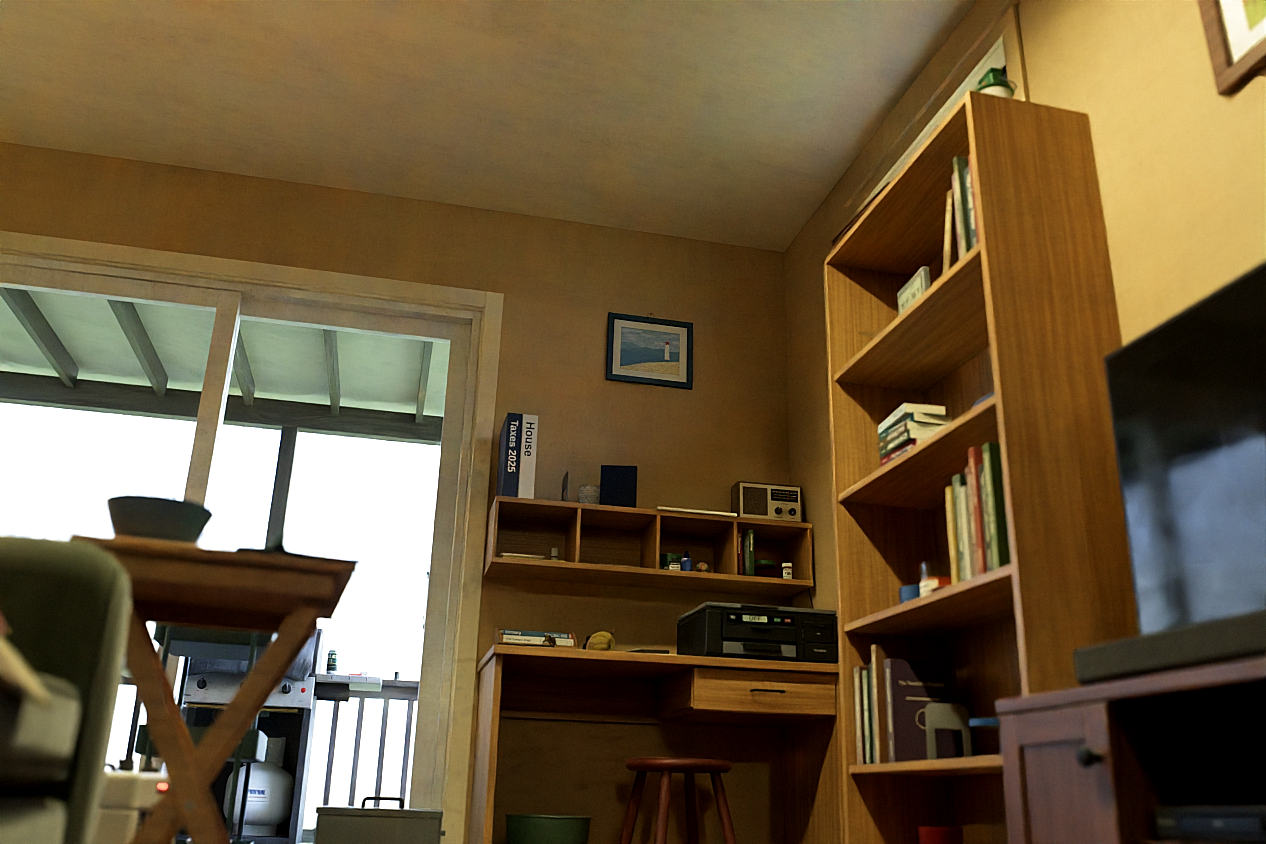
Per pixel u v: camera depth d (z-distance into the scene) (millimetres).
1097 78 2303
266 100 3384
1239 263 1842
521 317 3873
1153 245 2071
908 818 2508
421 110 3419
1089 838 1495
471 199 3924
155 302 3610
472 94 3335
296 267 3718
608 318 3944
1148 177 2105
